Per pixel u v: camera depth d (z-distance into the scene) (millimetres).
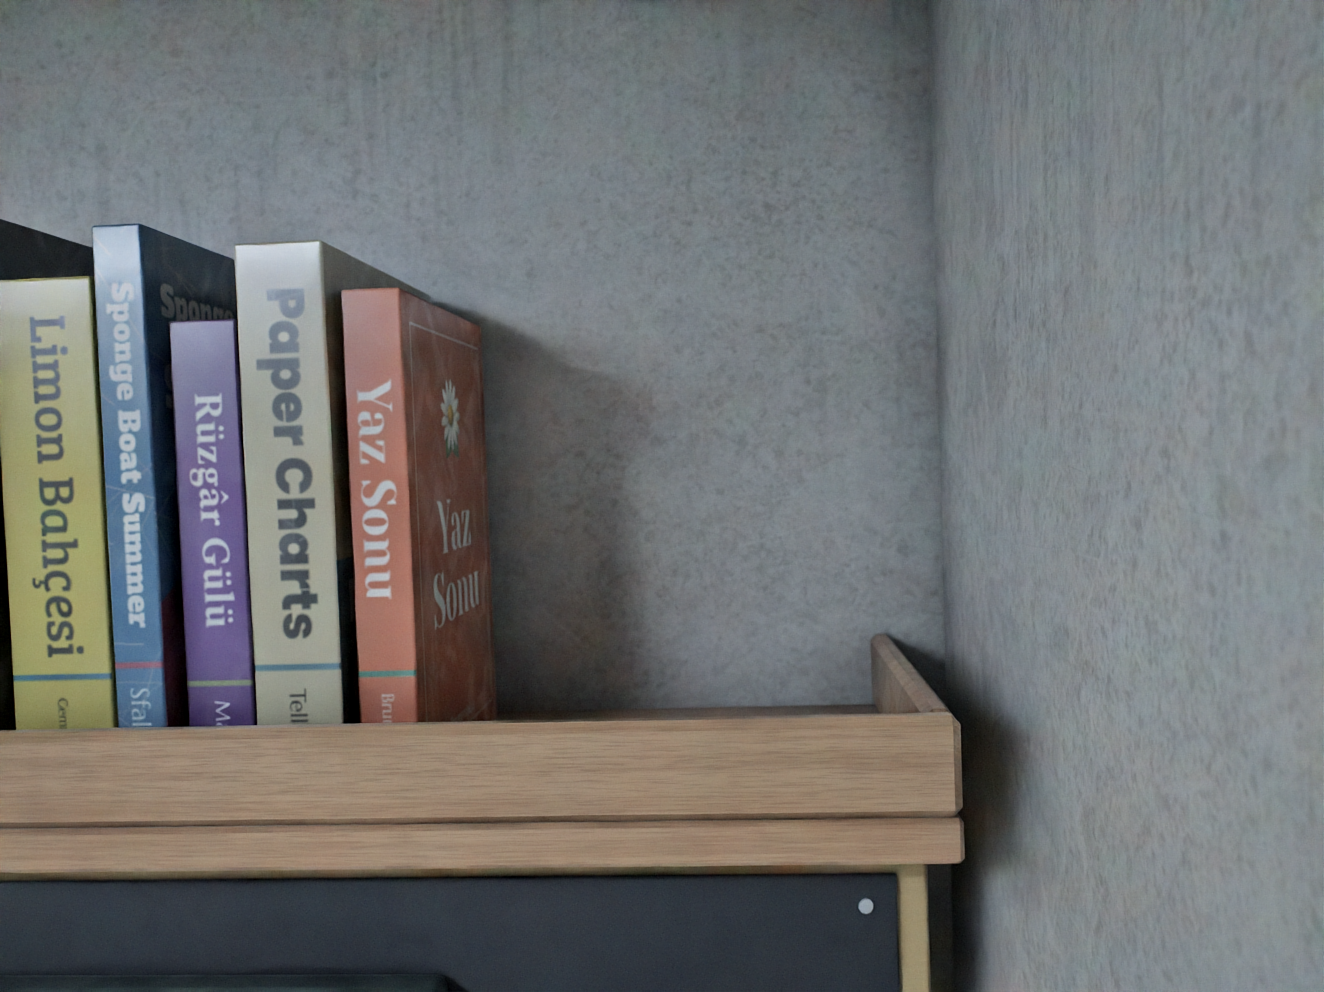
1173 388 287
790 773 433
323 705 468
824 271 622
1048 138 391
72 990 529
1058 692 401
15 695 479
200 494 475
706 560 632
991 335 487
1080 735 376
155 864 452
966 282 536
